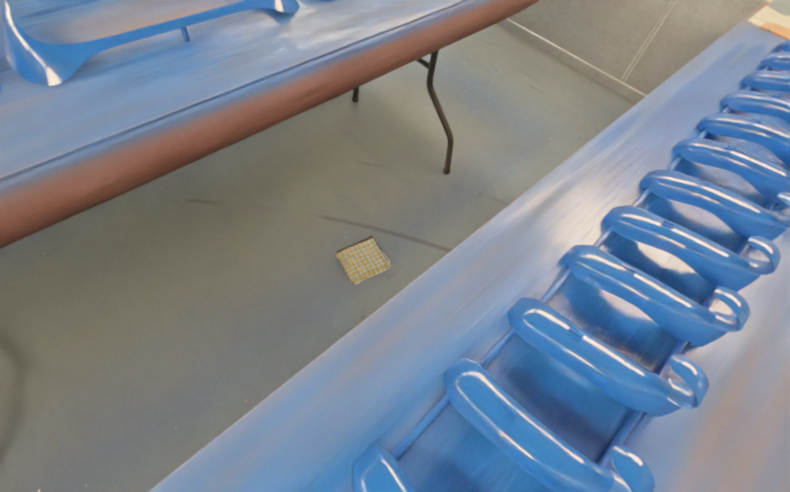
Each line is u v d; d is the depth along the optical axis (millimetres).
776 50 793
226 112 578
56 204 497
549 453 292
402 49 750
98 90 535
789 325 429
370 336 377
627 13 1828
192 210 1368
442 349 376
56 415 982
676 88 677
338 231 1377
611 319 412
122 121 507
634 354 392
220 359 1096
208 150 612
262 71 594
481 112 1832
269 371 1090
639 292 384
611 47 1952
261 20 674
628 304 424
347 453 320
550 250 455
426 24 754
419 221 1436
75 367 1049
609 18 1892
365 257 1311
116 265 1225
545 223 478
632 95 1989
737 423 363
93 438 962
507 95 1927
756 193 545
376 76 771
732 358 400
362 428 331
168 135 539
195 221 1344
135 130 508
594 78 2080
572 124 1846
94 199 535
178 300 1180
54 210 502
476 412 315
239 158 1526
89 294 1165
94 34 606
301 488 303
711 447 349
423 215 1453
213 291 1207
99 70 559
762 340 415
